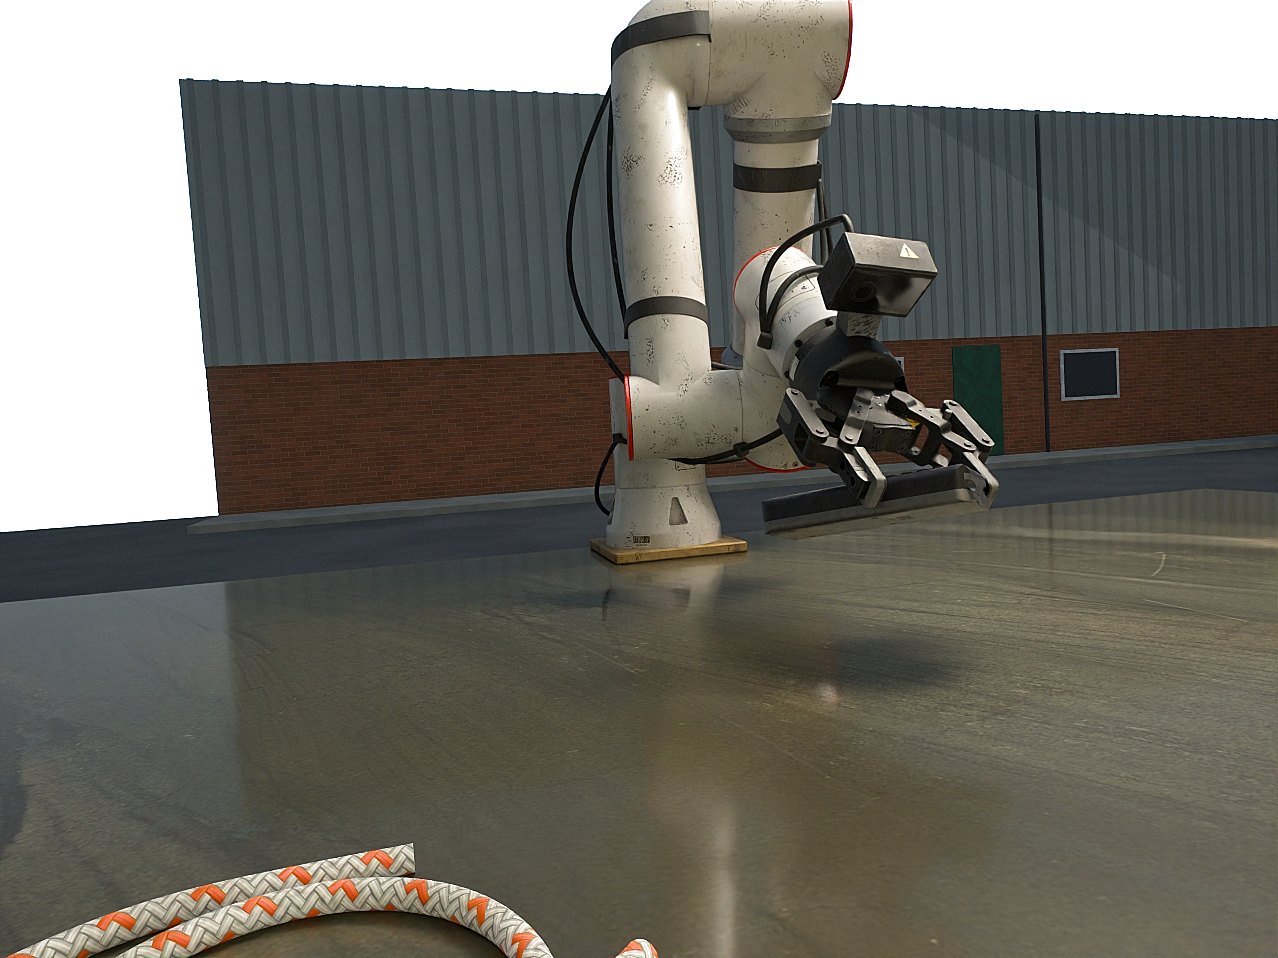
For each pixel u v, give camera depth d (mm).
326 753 436
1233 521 1036
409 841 334
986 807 333
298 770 415
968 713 437
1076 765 367
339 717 493
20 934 285
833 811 338
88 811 382
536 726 457
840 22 826
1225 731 394
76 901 304
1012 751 386
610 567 975
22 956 255
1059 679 483
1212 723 404
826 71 849
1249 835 300
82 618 857
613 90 848
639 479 1033
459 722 472
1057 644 553
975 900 271
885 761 383
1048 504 1329
